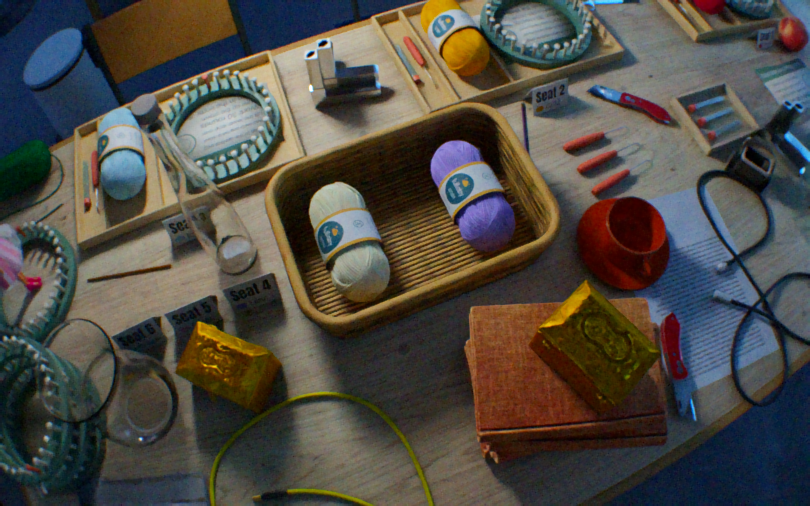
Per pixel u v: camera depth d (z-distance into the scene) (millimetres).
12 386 645
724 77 945
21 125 1878
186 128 883
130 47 1064
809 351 710
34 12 2247
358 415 691
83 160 863
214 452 666
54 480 577
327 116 893
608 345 514
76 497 624
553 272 773
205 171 821
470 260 778
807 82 957
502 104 902
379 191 826
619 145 868
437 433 681
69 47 1452
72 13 2183
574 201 822
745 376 700
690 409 677
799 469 1293
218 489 645
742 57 975
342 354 725
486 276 723
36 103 1926
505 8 1001
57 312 729
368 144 767
